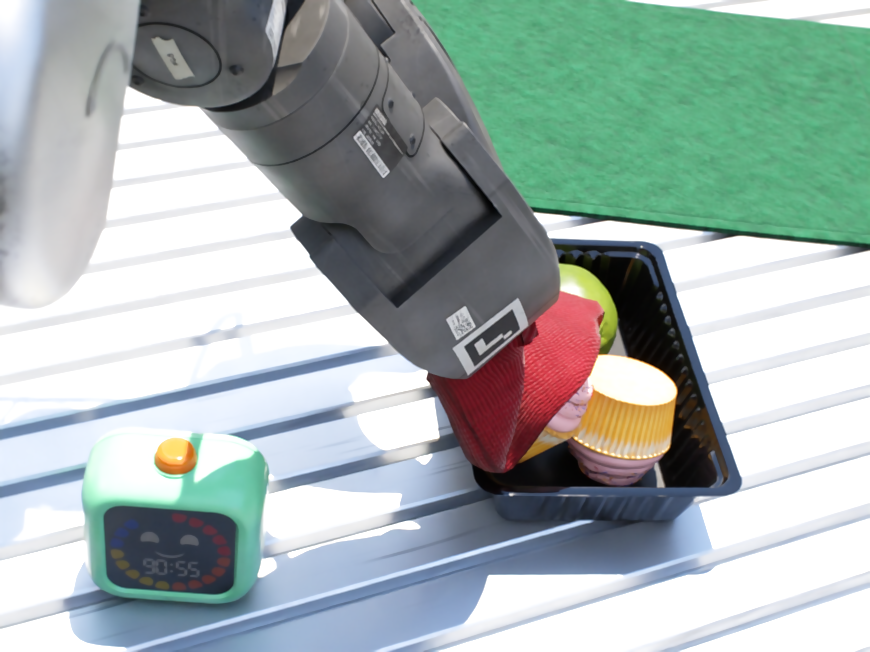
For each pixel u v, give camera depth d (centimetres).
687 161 99.9
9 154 18.7
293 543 71.4
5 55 18.4
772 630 70.2
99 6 20.5
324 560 70.1
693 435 75.2
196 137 96.5
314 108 49.4
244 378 79.4
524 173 96.4
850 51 114.8
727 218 95.3
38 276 20.4
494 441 67.4
